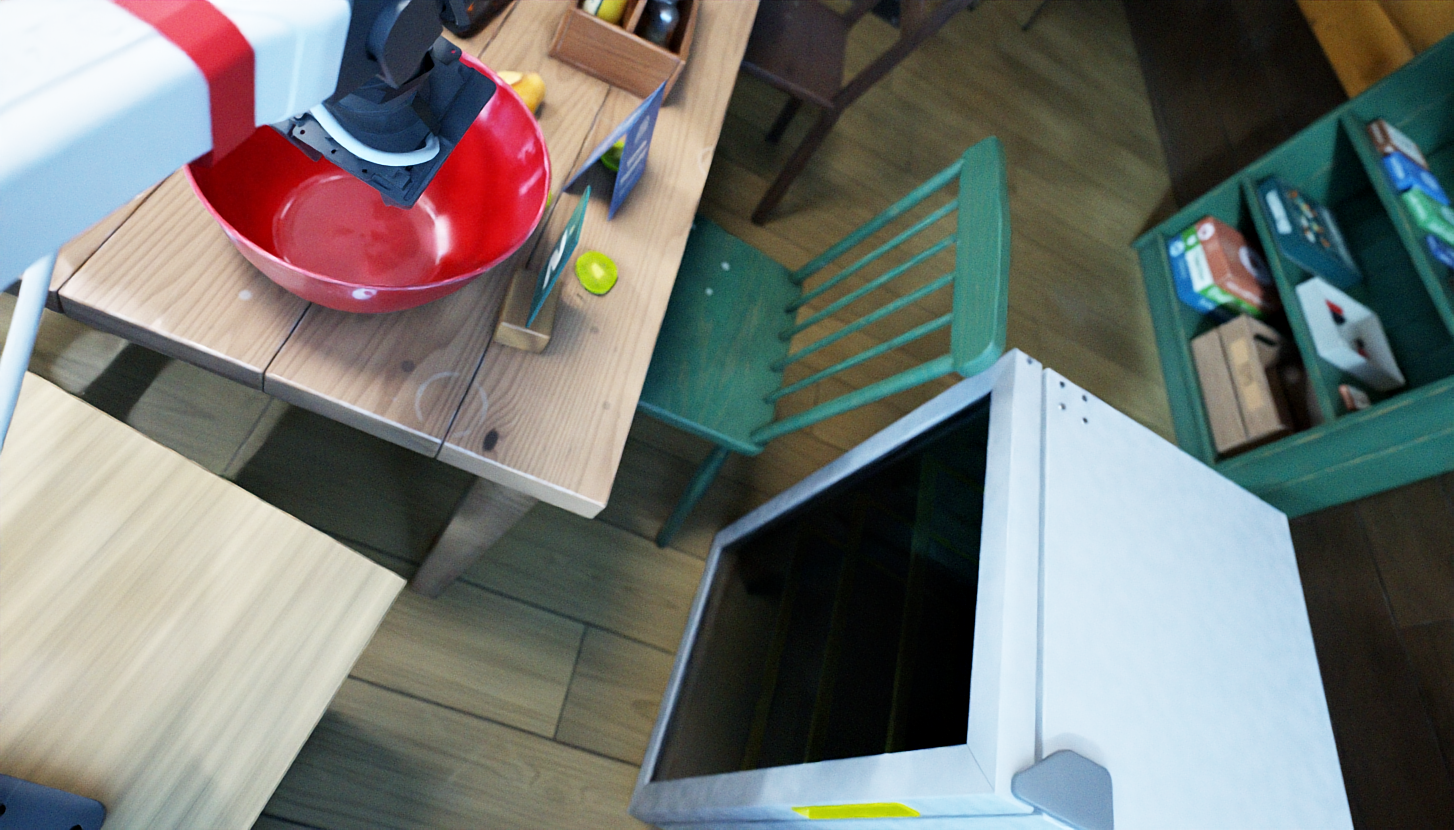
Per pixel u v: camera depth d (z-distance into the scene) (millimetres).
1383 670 2011
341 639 555
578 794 1249
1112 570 843
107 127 222
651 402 1159
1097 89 3647
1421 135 2440
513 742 1246
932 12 1598
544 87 938
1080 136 3307
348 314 721
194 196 714
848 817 838
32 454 531
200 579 537
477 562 1362
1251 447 2285
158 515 545
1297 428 2471
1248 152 3157
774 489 1712
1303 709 863
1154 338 2735
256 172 714
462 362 747
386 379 706
